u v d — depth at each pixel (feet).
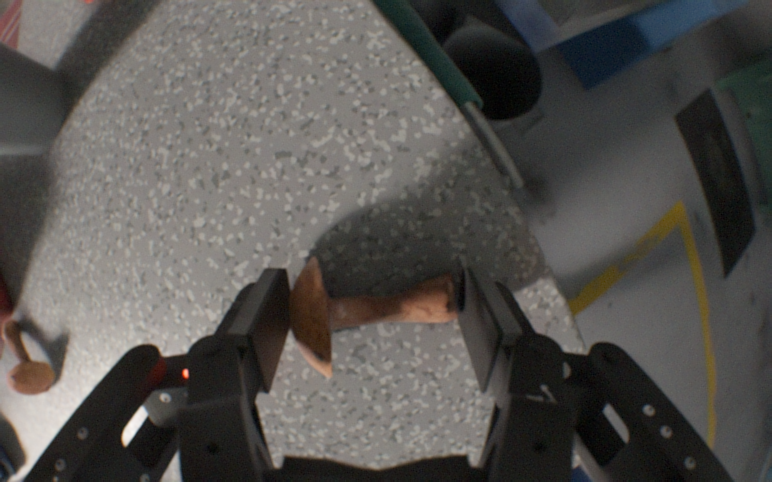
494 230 0.379
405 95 0.365
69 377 0.414
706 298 3.352
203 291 0.390
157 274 0.390
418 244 0.381
